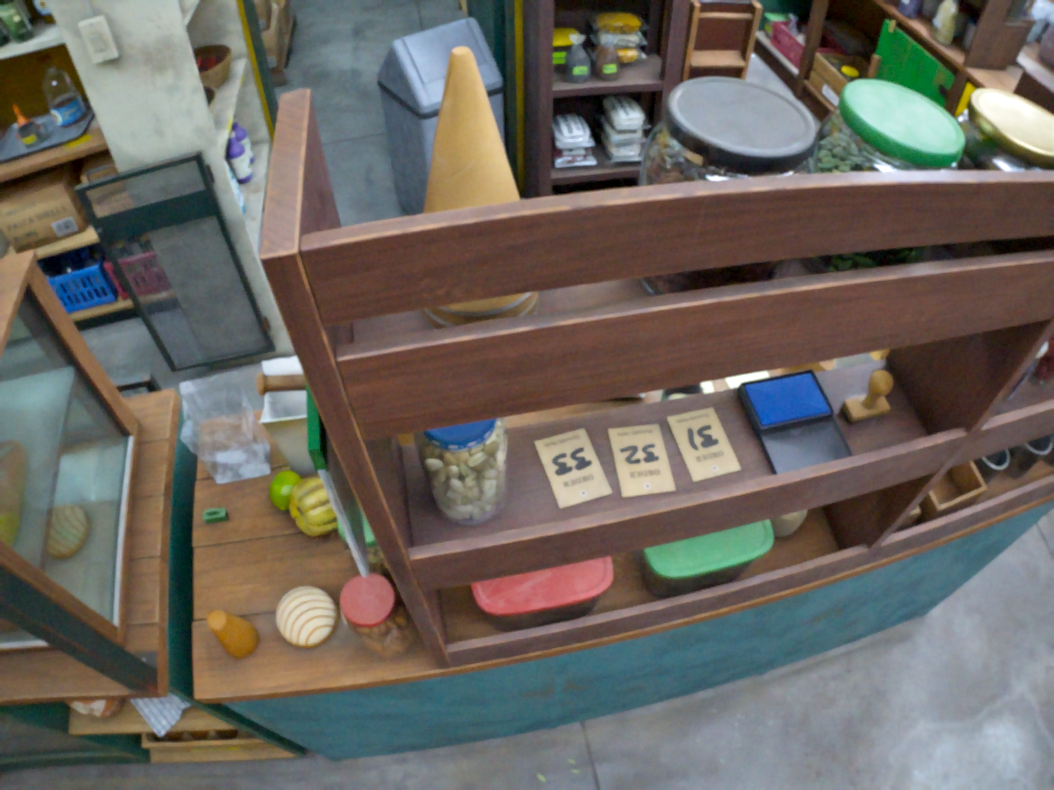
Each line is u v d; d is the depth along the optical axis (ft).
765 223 1.297
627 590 3.504
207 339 7.424
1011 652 5.701
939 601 5.668
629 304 1.449
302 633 3.211
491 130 1.343
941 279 1.558
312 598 3.303
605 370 1.572
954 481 3.778
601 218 1.212
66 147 6.263
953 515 3.375
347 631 3.361
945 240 1.439
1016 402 2.785
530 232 1.206
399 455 2.567
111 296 8.102
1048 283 1.685
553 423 2.739
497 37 8.122
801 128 1.431
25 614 2.025
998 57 7.242
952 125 1.508
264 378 1.792
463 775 5.330
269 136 8.048
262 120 7.802
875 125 1.464
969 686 5.544
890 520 3.058
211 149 5.690
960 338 2.383
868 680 5.704
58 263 8.427
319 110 11.493
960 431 2.421
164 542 3.508
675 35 6.991
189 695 3.297
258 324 7.563
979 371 2.295
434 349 1.398
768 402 2.738
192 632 3.314
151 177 5.721
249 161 7.690
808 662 5.864
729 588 3.193
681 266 1.350
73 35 4.412
